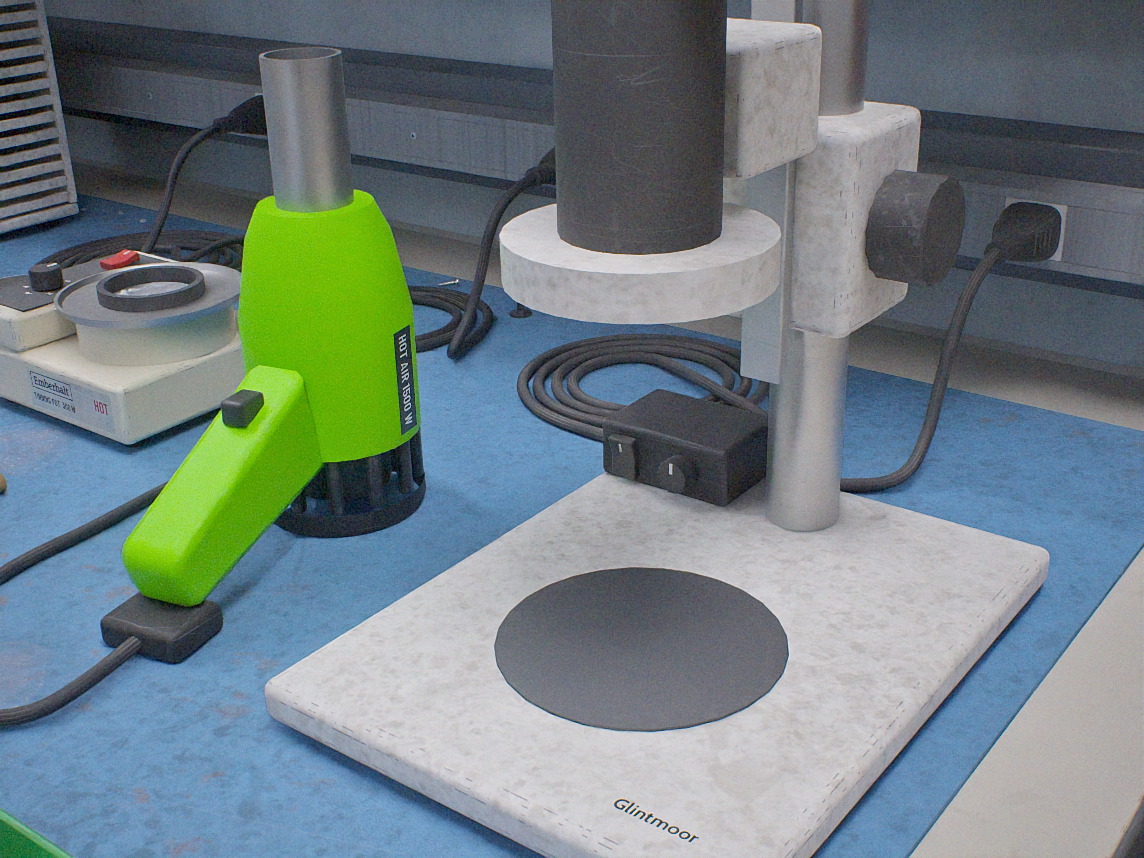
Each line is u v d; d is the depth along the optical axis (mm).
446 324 913
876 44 857
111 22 1307
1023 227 713
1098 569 605
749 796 438
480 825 462
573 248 438
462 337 841
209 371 763
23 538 654
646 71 408
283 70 581
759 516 610
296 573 618
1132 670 540
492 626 533
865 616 534
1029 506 660
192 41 1165
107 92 1194
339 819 466
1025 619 570
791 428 579
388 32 1099
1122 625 569
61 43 1265
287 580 613
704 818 429
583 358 837
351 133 1031
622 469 639
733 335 890
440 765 457
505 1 1019
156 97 1156
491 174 961
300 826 463
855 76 521
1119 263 721
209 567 566
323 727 488
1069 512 654
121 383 724
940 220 513
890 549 581
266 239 603
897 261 514
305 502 645
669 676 497
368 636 529
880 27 852
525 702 487
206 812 471
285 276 601
